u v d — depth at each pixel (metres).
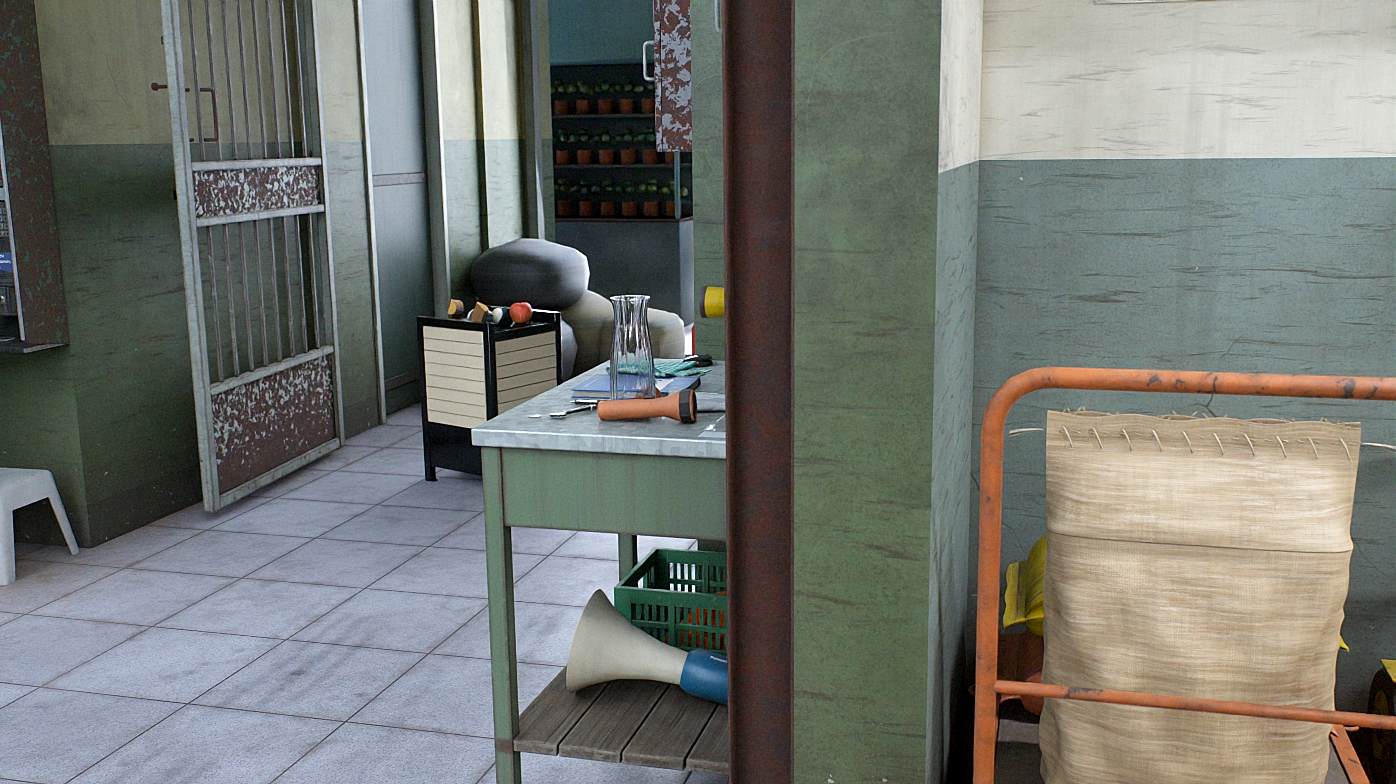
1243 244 2.561
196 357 4.336
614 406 2.226
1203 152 2.549
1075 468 1.959
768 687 2.064
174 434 4.532
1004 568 2.803
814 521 1.946
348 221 5.583
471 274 6.631
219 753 2.755
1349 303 2.532
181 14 4.483
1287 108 2.497
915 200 1.821
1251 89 2.507
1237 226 2.558
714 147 2.795
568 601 3.634
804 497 1.943
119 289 4.239
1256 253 2.558
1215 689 1.848
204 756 2.743
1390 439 2.558
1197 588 1.860
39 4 3.864
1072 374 1.643
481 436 2.195
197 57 4.574
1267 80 2.497
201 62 4.596
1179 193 2.574
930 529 1.903
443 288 6.487
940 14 1.767
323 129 5.151
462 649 3.302
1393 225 2.487
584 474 2.175
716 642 2.602
